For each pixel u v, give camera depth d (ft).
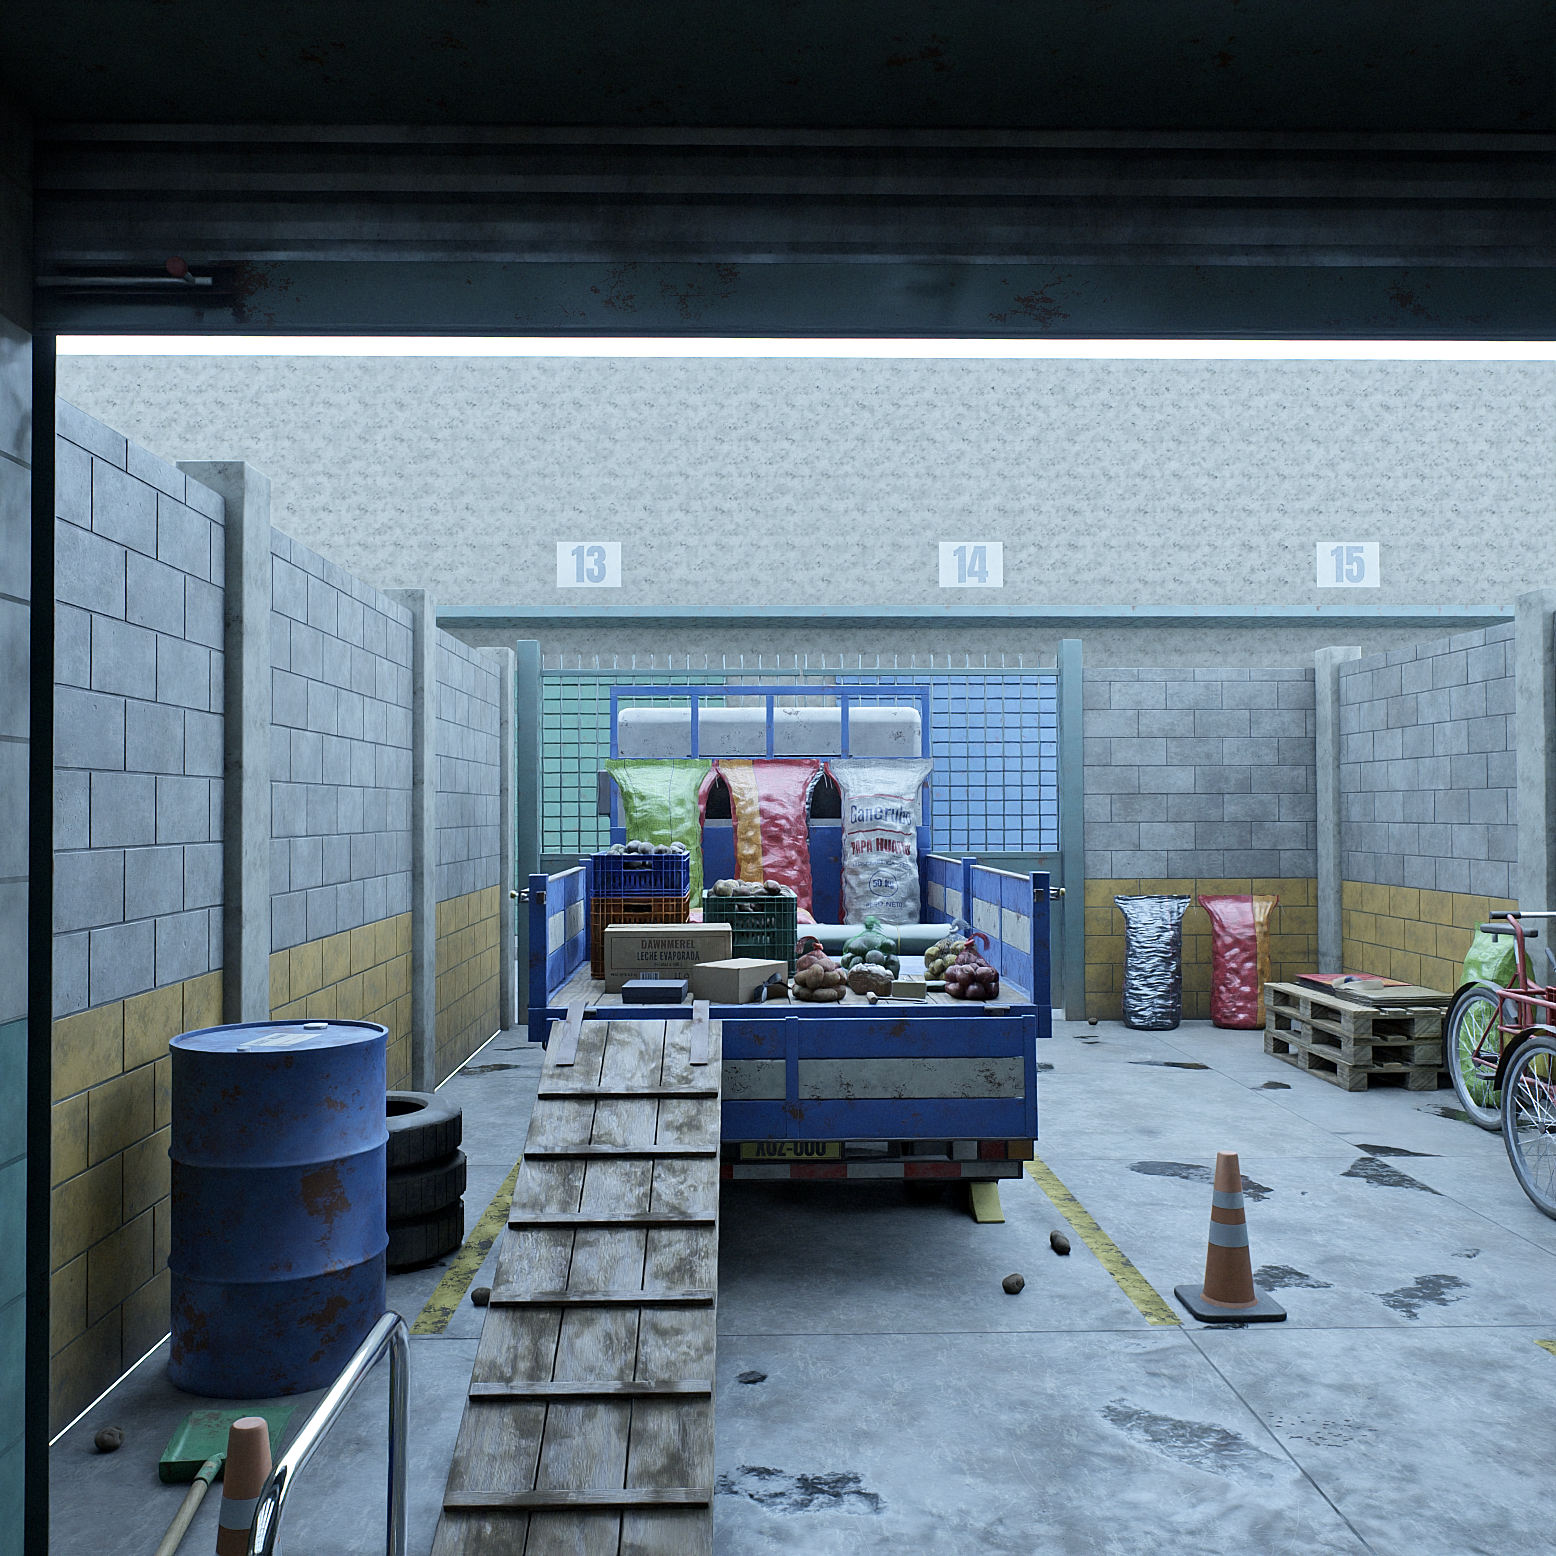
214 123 6.891
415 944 23.067
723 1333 13.191
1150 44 6.192
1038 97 6.650
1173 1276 14.753
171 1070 13.275
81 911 11.470
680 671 32.659
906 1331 13.225
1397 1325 13.332
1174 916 31.459
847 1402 11.644
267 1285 11.796
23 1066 6.665
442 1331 13.263
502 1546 8.826
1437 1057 24.326
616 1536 8.897
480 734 29.211
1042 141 6.996
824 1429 11.137
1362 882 30.911
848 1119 14.701
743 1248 15.750
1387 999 24.549
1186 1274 14.815
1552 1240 15.934
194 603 13.874
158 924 12.989
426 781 23.262
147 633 12.768
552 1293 10.822
